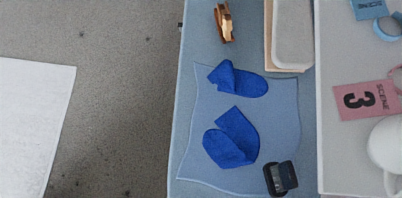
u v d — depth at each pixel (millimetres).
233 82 892
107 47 1919
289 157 852
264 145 862
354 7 530
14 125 1795
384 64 511
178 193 833
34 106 1822
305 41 820
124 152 1749
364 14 527
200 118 884
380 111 486
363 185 462
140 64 1886
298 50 813
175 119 888
